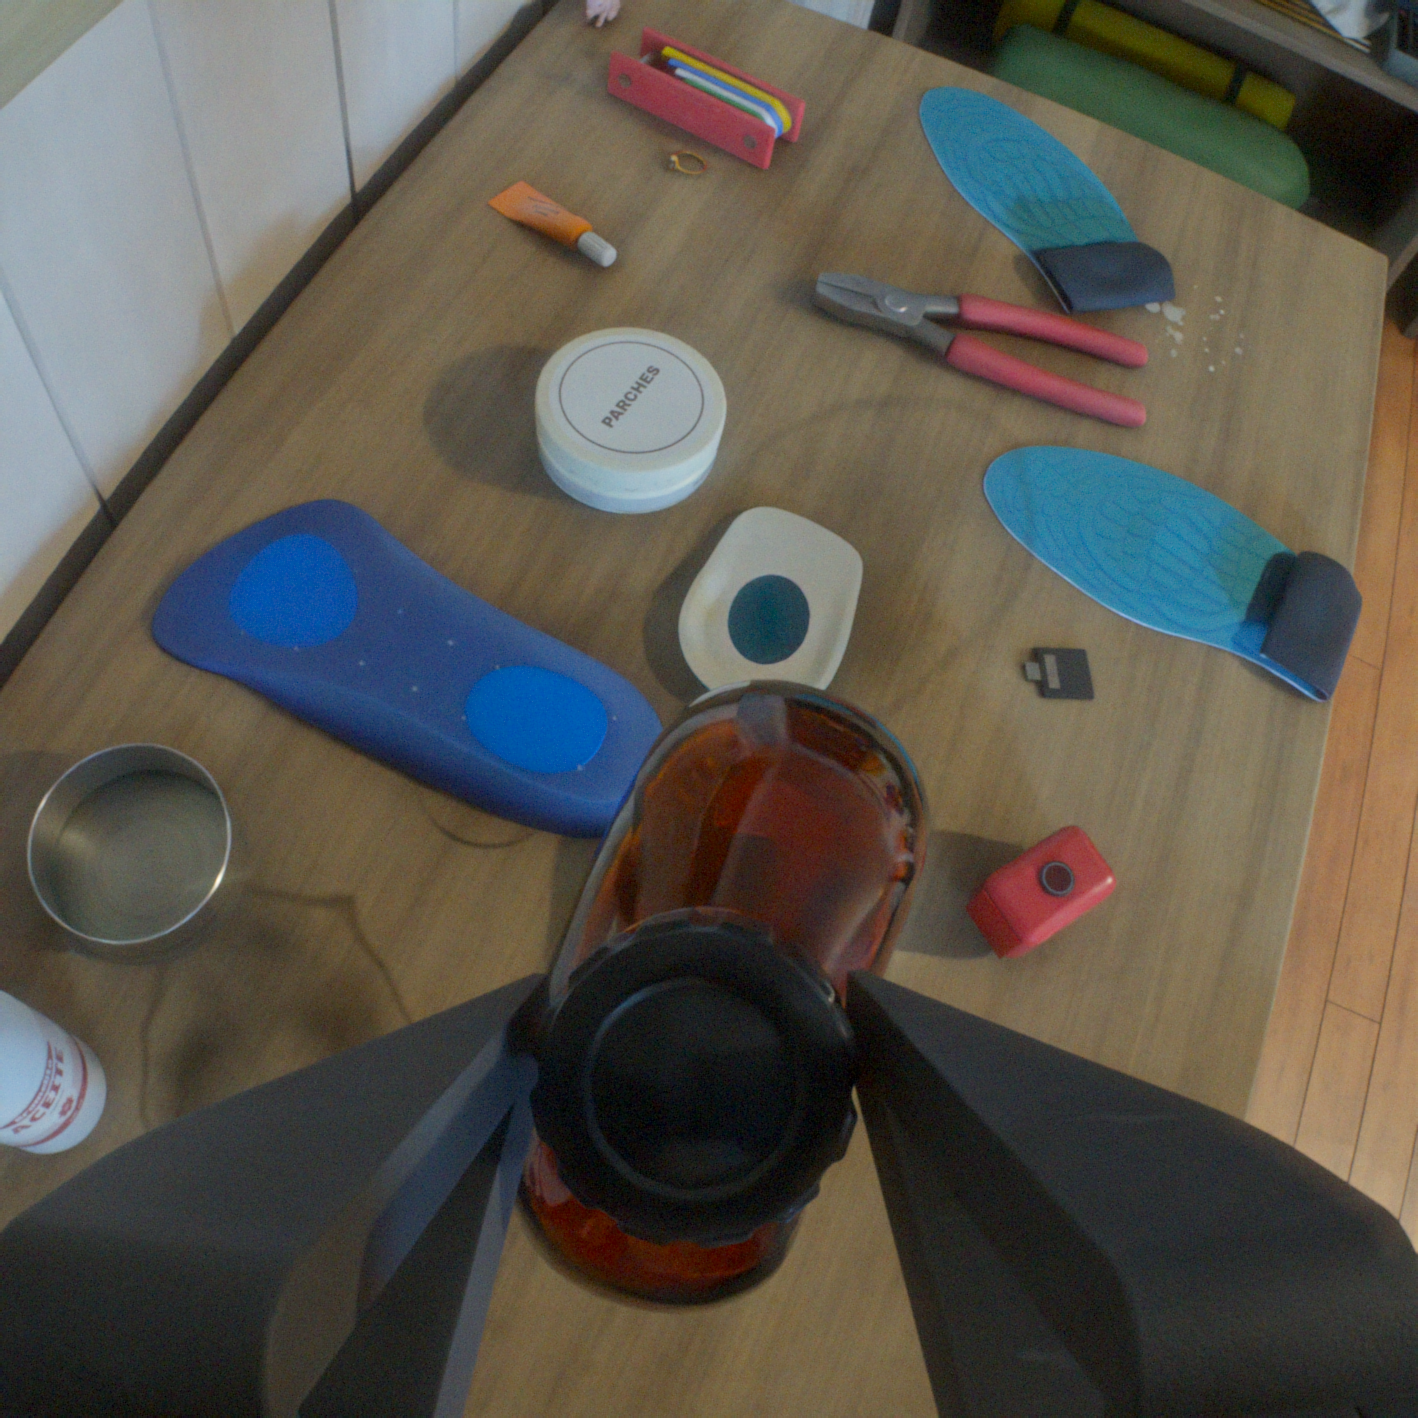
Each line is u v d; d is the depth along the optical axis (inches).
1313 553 22.58
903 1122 4.63
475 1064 4.34
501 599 20.46
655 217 24.53
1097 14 73.33
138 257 18.74
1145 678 21.35
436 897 18.29
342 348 22.25
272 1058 17.02
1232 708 21.33
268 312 23.53
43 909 17.42
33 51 13.50
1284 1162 3.13
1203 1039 18.75
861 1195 17.22
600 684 19.11
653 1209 4.57
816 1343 16.30
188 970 17.37
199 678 19.25
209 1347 2.56
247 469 20.94
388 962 17.80
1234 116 68.92
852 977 5.45
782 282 24.16
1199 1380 2.55
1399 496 69.57
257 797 18.57
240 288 22.14
